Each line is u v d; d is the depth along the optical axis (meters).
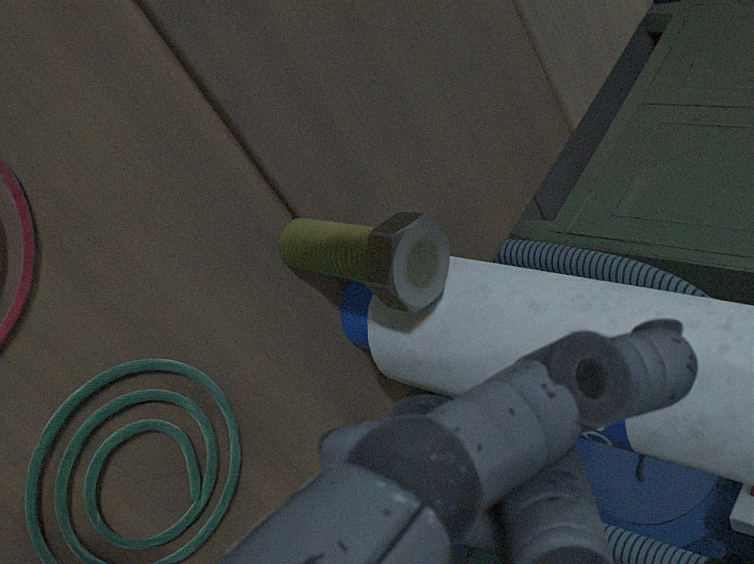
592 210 1.538
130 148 0.249
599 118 1.844
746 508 1.054
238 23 0.271
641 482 1.303
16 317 0.226
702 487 1.242
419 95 0.339
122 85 0.244
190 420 0.280
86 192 0.241
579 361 0.112
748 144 1.446
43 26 0.223
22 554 0.240
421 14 0.333
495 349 0.261
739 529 1.068
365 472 0.096
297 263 0.293
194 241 0.271
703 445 0.214
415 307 0.260
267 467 0.308
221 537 0.297
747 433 0.202
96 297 0.248
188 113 0.262
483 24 0.363
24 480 0.238
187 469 0.282
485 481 0.101
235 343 0.290
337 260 0.275
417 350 0.285
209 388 0.280
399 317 0.291
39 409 0.239
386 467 0.098
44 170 0.230
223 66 0.269
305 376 0.316
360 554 0.087
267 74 0.283
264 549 0.089
